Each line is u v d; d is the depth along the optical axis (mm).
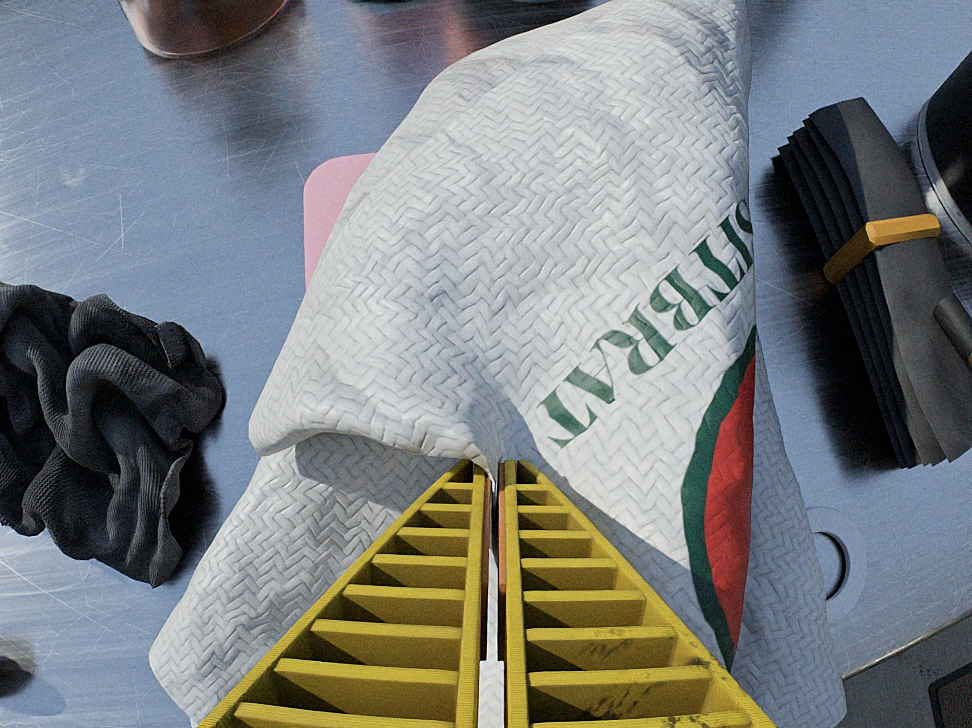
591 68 156
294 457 168
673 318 134
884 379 194
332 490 167
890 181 192
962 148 209
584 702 73
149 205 212
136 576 174
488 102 163
